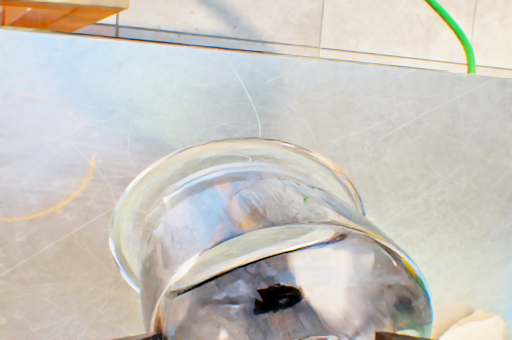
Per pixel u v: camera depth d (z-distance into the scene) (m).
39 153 0.293
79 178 0.304
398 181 0.396
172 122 0.321
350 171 0.377
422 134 0.399
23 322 0.301
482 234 0.437
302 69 0.352
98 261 0.314
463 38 1.420
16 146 0.288
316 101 0.359
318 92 0.359
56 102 0.294
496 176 0.435
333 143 0.369
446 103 0.405
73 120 0.298
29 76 0.286
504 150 0.435
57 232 0.302
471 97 0.414
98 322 0.319
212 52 0.326
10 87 0.283
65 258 0.306
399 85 0.385
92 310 0.316
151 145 0.318
